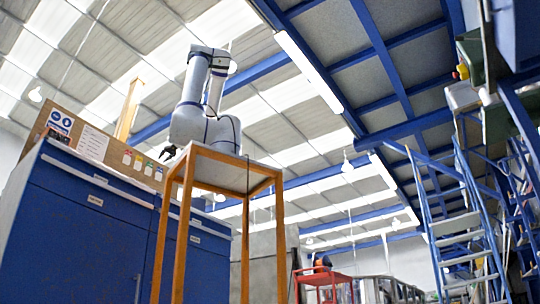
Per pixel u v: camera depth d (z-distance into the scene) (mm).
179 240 1013
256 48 7674
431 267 19611
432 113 4542
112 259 1243
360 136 5115
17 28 6603
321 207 16303
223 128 1481
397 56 4039
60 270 1034
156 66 7997
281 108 9618
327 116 9959
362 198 15374
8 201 1157
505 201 3370
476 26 2744
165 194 1374
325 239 21266
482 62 1434
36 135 1630
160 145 11320
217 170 1413
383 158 6331
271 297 3934
